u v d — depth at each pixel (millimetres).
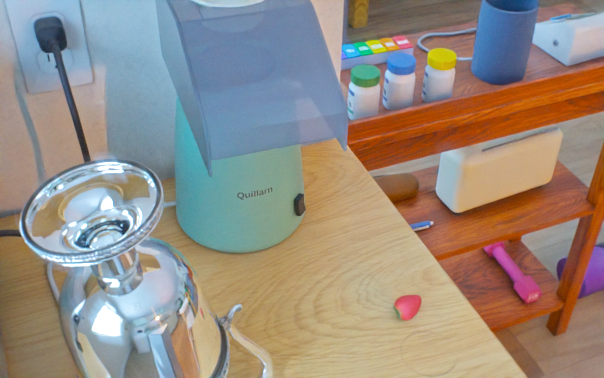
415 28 3141
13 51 793
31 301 786
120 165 524
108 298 513
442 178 1583
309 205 913
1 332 723
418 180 1696
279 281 816
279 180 803
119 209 519
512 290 1852
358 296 802
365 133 1222
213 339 576
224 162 769
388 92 1274
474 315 785
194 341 549
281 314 780
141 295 516
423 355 744
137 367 527
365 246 861
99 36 821
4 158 861
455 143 1352
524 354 1853
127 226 512
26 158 872
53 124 861
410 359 740
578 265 1743
